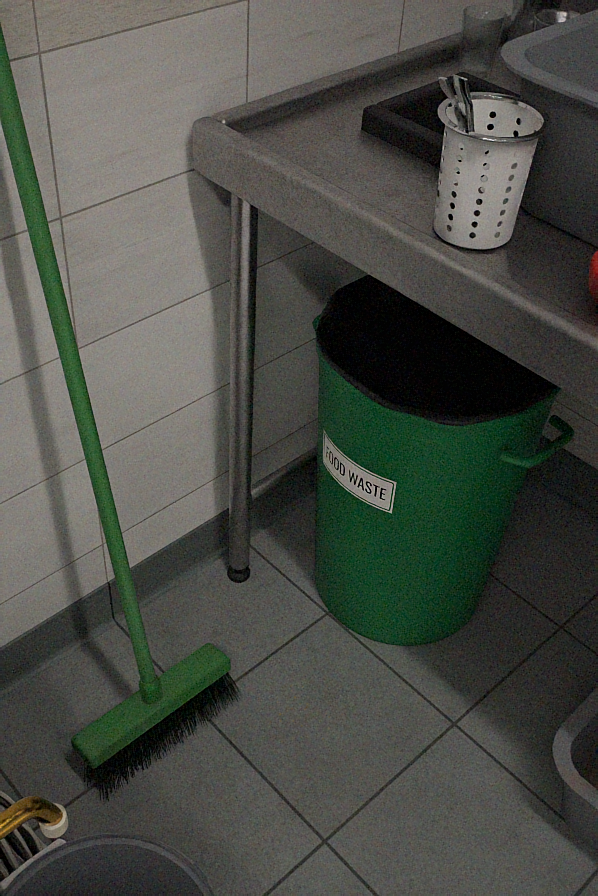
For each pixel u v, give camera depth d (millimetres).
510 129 1045
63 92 1096
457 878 1415
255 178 1172
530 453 1456
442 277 1013
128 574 1341
